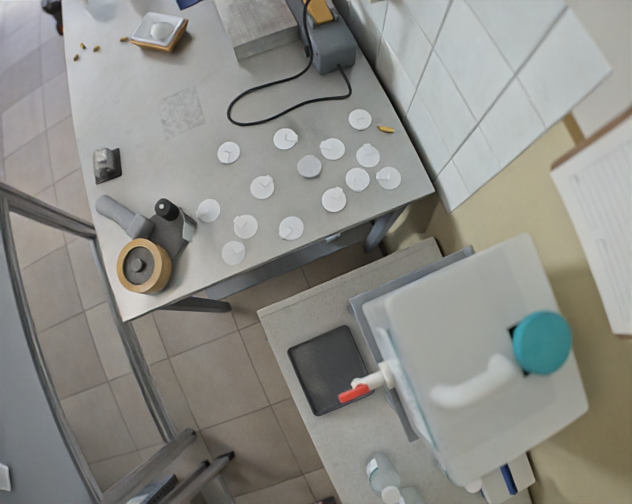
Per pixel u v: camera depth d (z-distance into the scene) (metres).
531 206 0.548
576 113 0.375
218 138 0.858
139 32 0.857
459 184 0.764
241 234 0.827
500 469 0.843
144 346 1.678
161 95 0.873
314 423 0.934
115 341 1.678
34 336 0.868
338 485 0.912
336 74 0.880
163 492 1.421
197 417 1.639
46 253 1.729
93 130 0.863
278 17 0.836
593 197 0.385
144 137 0.859
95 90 0.878
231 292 1.512
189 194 0.841
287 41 0.882
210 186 0.843
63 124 1.821
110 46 0.896
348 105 0.869
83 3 0.923
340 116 0.865
